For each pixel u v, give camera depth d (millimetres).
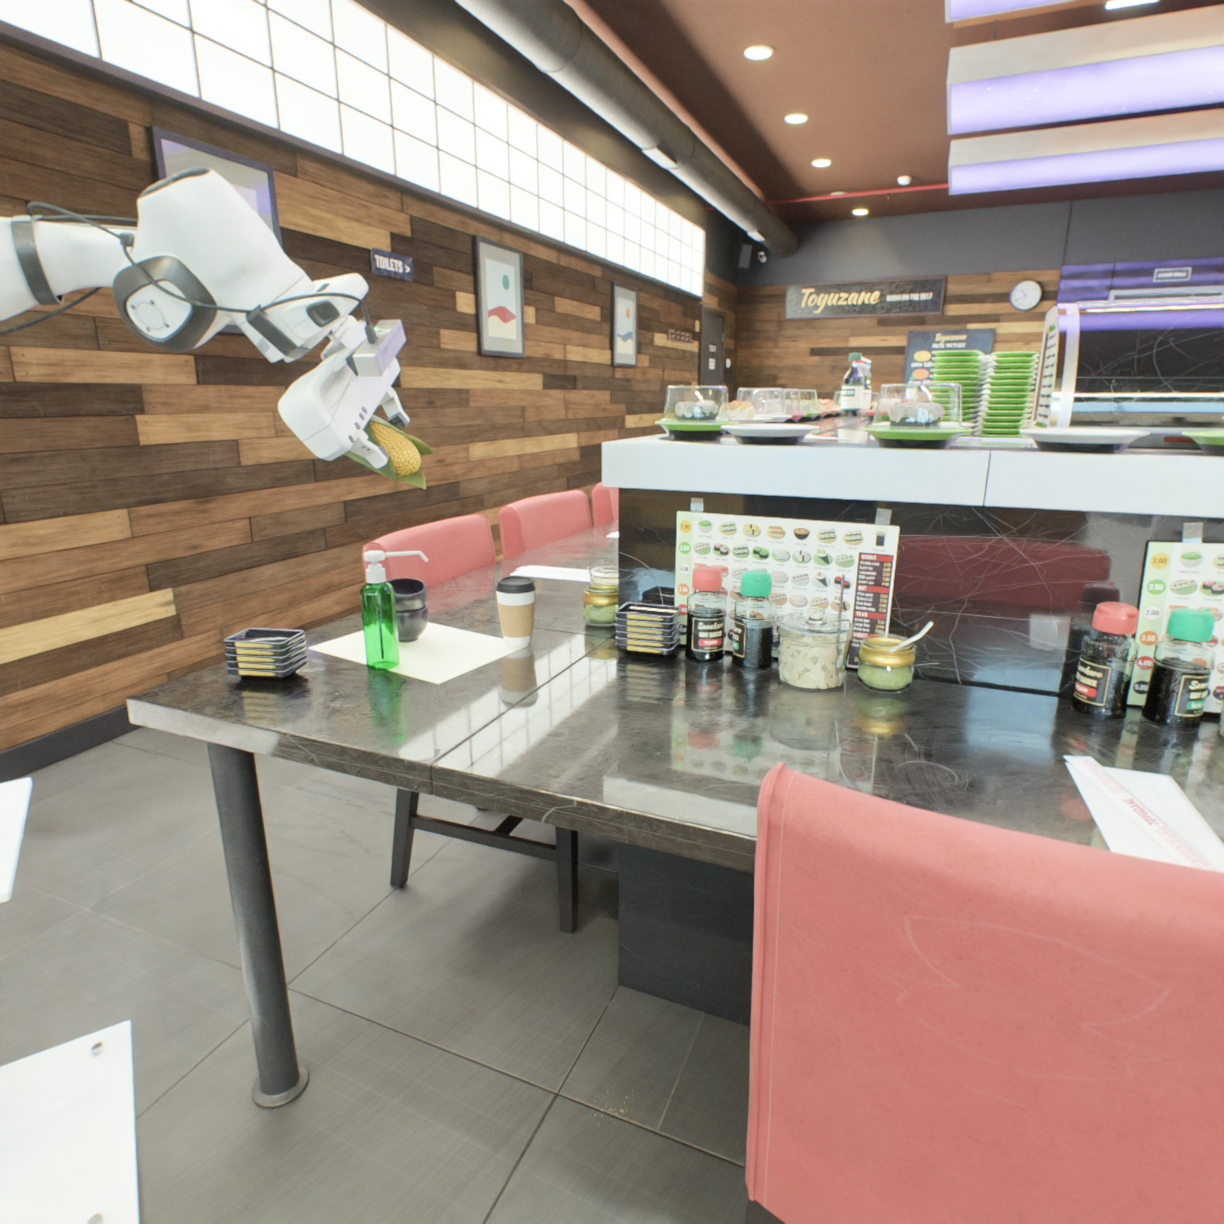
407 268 3701
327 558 3433
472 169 4011
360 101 3245
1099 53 3726
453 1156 1172
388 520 3779
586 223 5225
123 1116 1222
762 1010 669
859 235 8420
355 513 3562
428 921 1695
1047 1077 534
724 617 1170
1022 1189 575
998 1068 548
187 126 2613
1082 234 7646
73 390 2364
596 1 3764
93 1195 1102
